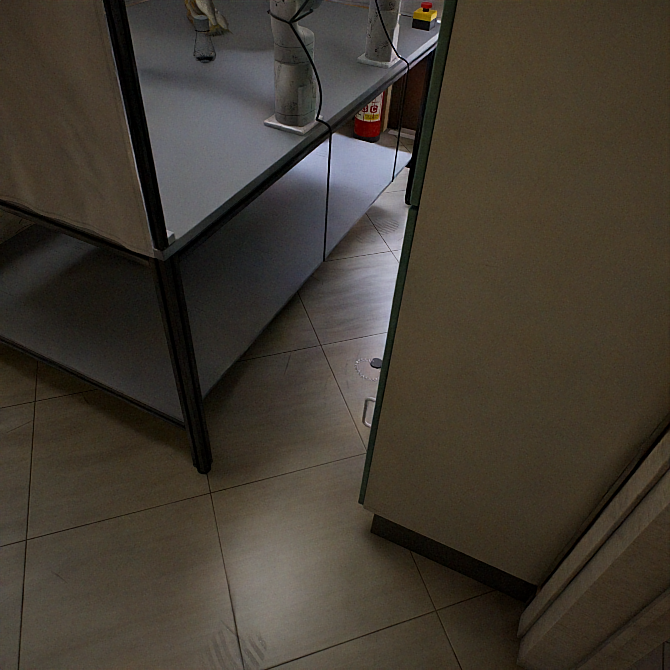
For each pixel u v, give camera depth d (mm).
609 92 595
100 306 1654
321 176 2292
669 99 576
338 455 1596
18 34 798
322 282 2160
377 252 2323
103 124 824
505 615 1304
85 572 1322
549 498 1051
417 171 750
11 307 1630
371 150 2487
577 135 635
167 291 1069
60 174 954
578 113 621
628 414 850
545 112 634
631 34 556
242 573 1341
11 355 1801
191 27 1908
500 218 739
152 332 1587
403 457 1167
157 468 1533
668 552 796
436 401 1016
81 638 1220
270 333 1940
